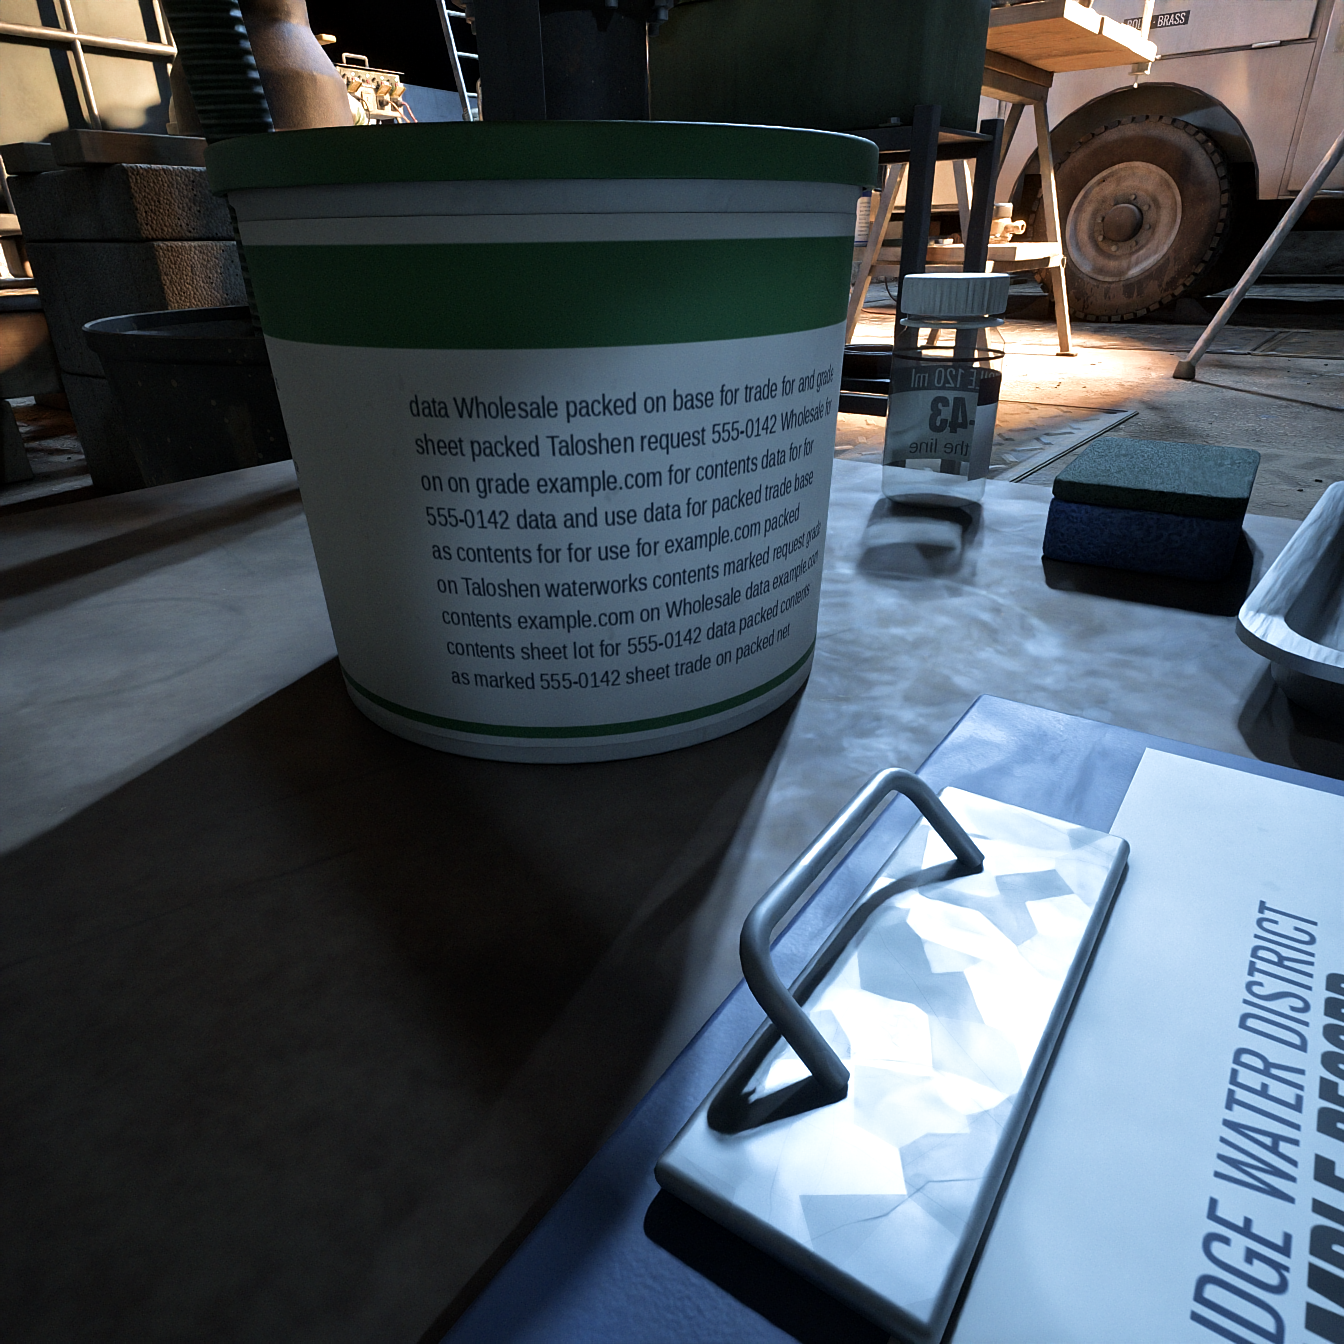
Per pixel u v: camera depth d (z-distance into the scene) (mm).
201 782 222
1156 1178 120
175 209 1265
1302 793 200
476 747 226
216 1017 154
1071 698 254
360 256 178
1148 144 3820
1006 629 299
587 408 186
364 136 163
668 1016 153
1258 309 4636
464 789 217
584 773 223
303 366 200
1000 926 157
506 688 216
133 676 276
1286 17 3412
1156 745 222
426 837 200
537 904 179
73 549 392
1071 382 2578
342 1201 125
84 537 408
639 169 165
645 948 168
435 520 199
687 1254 113
